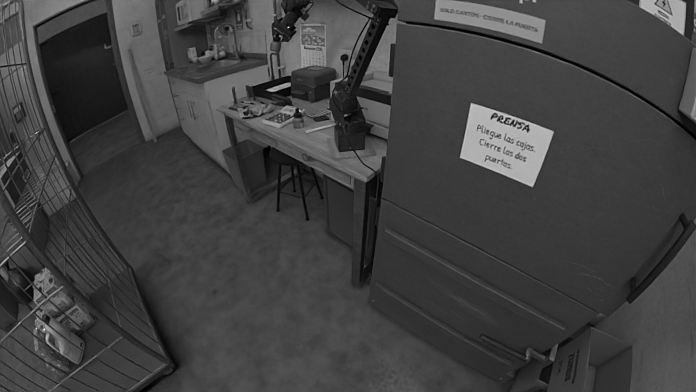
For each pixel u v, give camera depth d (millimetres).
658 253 252
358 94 953
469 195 572
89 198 1801
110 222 1569
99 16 2568
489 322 707
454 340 884
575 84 304
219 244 1496
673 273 413
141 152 2522
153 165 2267
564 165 382
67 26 3088
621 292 345
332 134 1028
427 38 457
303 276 1346
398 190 724
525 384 694
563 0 246
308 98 1352
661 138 204
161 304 1110
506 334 675
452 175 581
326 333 1090
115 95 3669
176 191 1917
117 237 1453
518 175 463
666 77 158
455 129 521
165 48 2212
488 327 720
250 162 1787
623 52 210
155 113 2697
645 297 562
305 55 1528
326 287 1295
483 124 469
